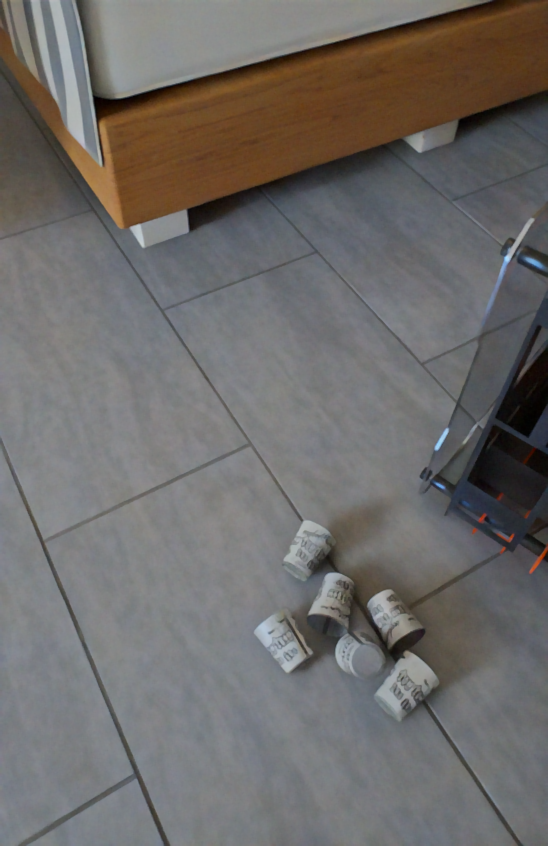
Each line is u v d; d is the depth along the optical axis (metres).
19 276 1.151
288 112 1.111
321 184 1.328
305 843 0.672
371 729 0.736
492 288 1.160
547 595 0.832
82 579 0.831
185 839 0.672
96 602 0.814
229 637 0.792
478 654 0.787
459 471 0.937
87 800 0.690
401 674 0.732
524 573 0.849
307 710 0.746
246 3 0.950
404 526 0.884
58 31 0.938
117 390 1.008
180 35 0.934
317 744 0.726
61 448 0.945
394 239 1.233
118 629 0.795
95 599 0.816
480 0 1.169
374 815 0.687
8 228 1.227
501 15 1.202
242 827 0.679
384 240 1.230
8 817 0.679
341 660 0.751
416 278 1.171
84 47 0.878
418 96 1.235
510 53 1.278
